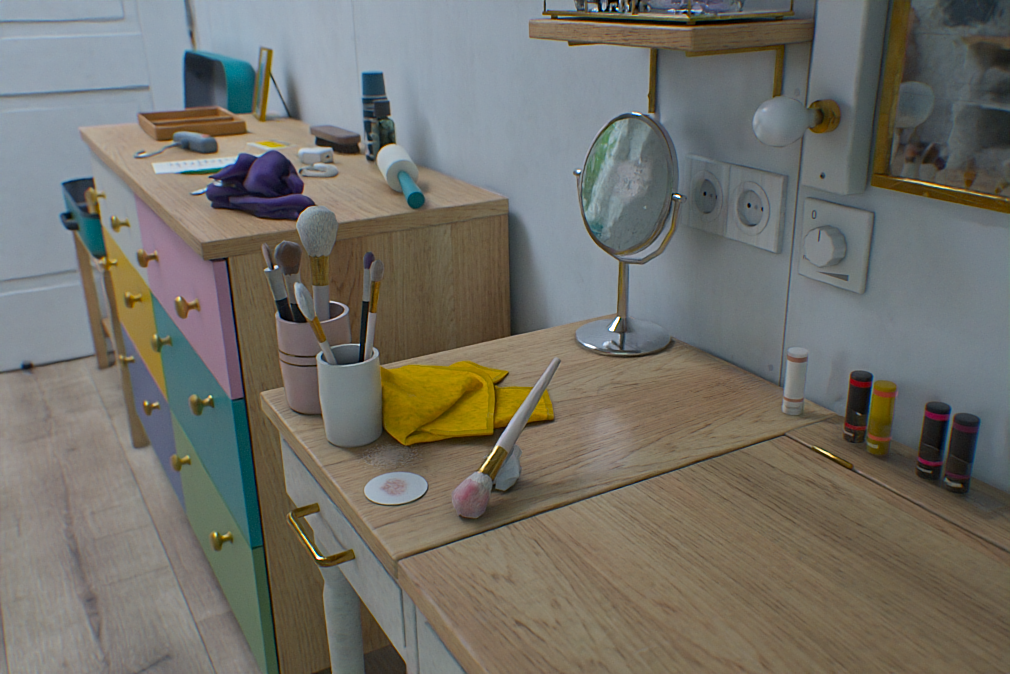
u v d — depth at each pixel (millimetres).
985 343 812
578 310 1368
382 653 1776
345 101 2024
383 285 1393
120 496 2340
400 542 753
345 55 1972
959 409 846
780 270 1002
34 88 2893
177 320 1605
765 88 972
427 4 1599
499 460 806
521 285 1503
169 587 1986
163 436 2076
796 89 936
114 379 3026
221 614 1897
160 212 1467
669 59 1092
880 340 907
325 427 912
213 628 1858
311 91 2203
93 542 2153
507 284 1500
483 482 786
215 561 1758
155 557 2090
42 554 2114
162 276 1653
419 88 1691
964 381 836
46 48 2877
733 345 1090
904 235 860
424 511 796
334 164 1735
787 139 832
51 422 2742
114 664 1770
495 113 1469
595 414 963
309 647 1523
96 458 2529
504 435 821
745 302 1059
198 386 1550
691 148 1088
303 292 811
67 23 2890
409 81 1722
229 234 1274
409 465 871
